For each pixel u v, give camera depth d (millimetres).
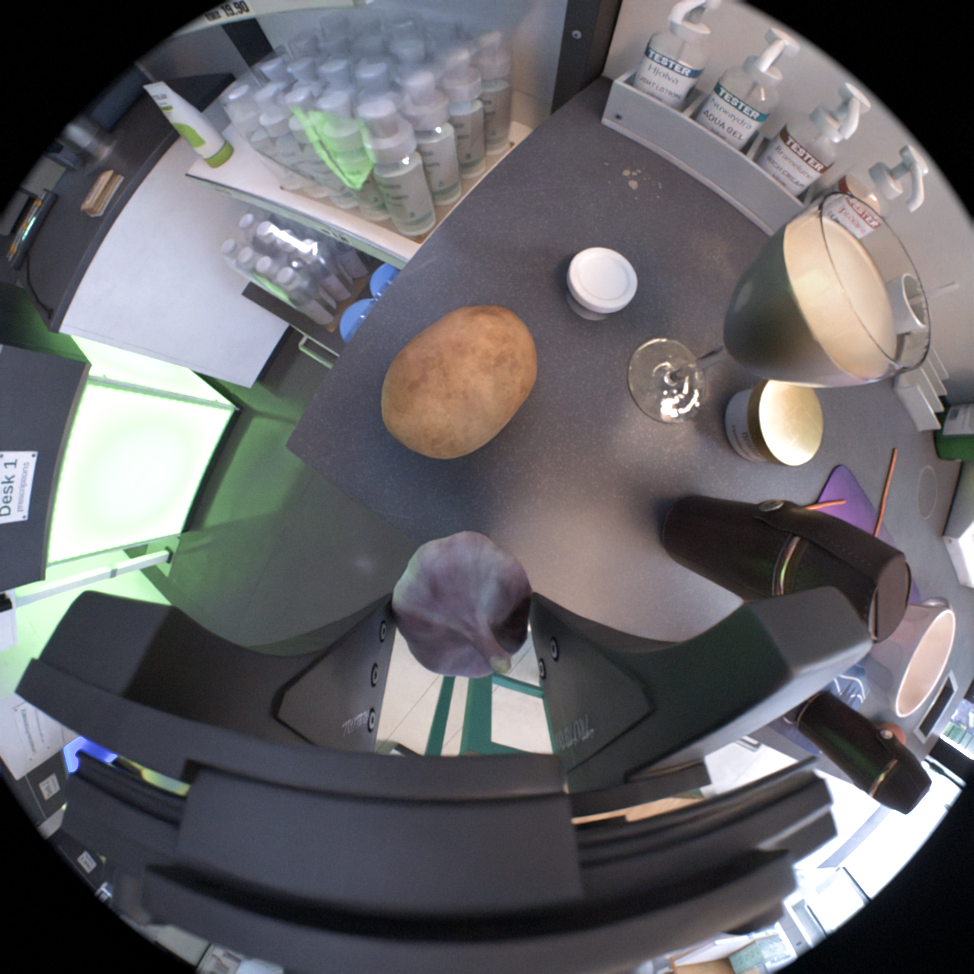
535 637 129
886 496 228
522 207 221
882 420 223
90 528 691
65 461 533
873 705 247
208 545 1209
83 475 606
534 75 235
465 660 115
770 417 185
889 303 74
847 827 1309
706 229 217
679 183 213
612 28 141
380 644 110
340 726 71
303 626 1221
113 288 433
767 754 1230
